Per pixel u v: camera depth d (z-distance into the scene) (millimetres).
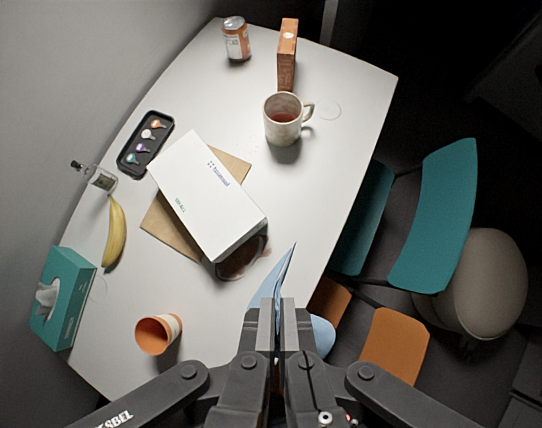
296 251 470
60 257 417
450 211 477
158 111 533
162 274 466
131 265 470
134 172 501
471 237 803
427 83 1417
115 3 350
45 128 357
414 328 409
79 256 465
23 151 329
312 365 64
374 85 552
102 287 460
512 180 1251
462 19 1617
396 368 405
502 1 1224
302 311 102
